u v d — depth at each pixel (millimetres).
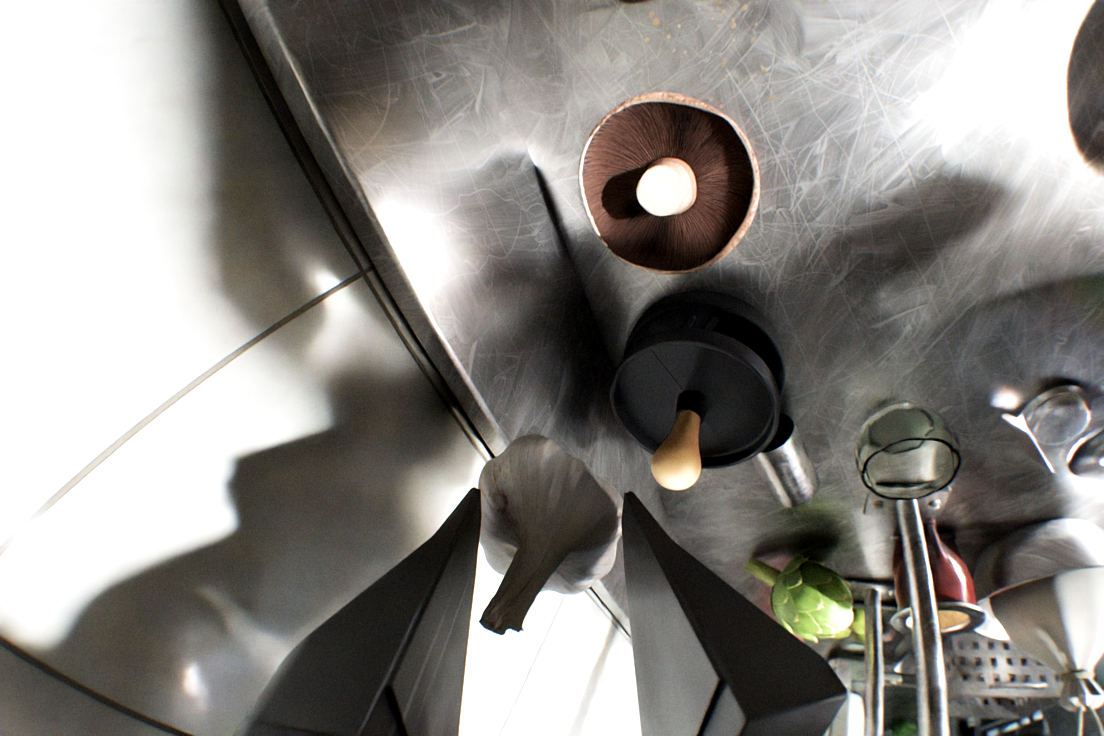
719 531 462
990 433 239
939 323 212
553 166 251
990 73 120
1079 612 195
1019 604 243
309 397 149
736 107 187
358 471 168
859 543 380
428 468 206
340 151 132
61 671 57
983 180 153
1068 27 88
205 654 99
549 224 269
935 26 120
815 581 377
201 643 98
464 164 196
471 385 200
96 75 66
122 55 72
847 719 530
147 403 94
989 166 147
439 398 215
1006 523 280
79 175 70
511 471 122
